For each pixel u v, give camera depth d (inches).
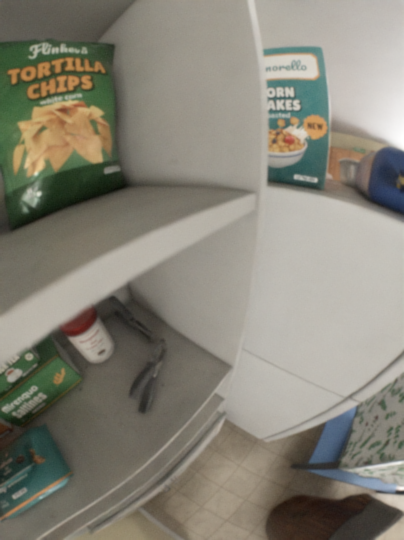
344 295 10.25
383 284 7.88
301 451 33.78
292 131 9.63
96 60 4.57
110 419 10.68
